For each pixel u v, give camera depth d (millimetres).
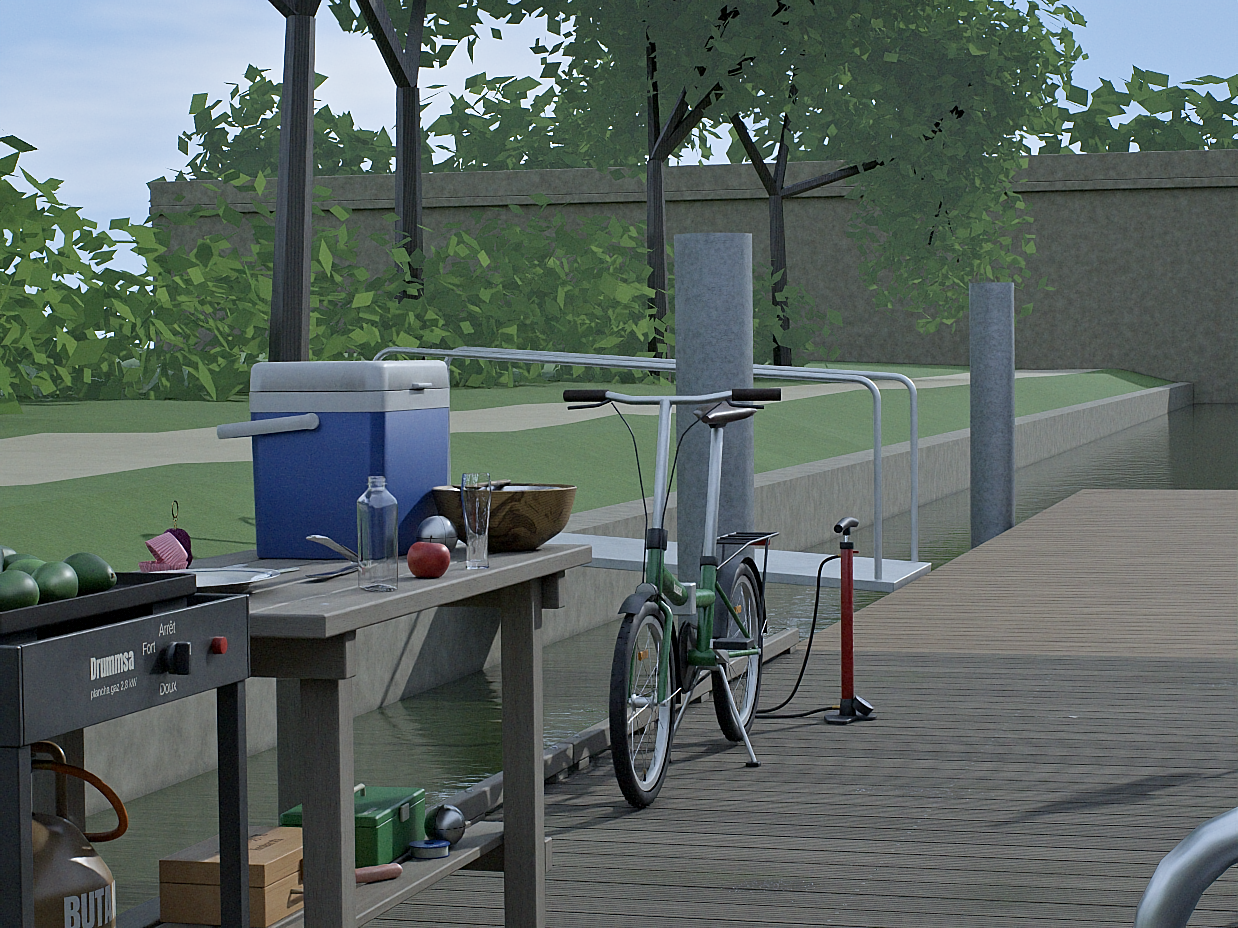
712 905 5136
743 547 7034
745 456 9090
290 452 4488
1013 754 7005
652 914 5059
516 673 4594
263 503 4509
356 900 4068
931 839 5802
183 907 3912
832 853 5654
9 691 2814
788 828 5957
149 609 3270
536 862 4606
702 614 6847
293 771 4718
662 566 6356
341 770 3715
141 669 3099
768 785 6551
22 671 2821
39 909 3193
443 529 4465
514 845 4609
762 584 7263
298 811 4343
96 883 3263
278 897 3925
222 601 3322
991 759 6925
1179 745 7127
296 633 3543
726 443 9045
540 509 4567
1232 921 4933
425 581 4030
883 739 7303
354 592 3855
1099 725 7529
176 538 4303
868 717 7679
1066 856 5588
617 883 5359
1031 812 6125
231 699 3380
